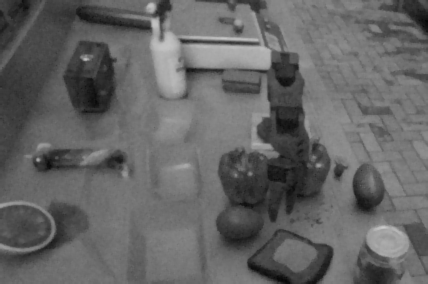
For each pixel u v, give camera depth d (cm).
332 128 107.9
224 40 114.5
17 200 74.6
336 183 91.7
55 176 80.3
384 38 411.8
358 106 305.8
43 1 111.5
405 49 399.4
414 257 203.6
